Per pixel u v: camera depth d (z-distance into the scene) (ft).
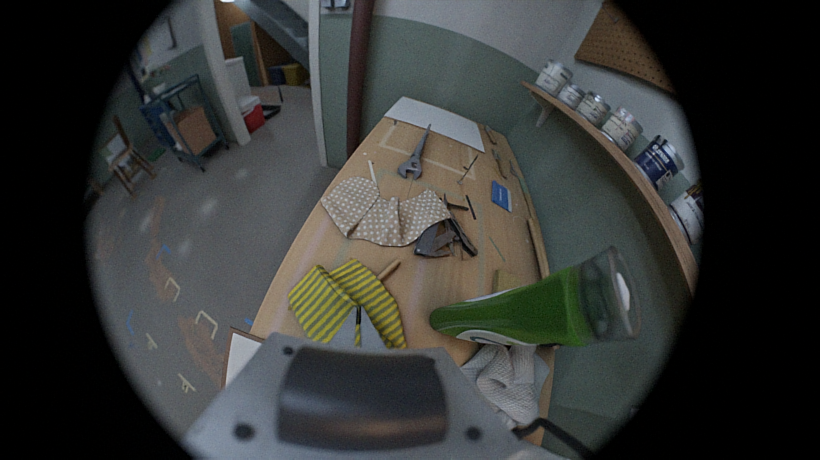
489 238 1.137
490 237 1.144
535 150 1.752
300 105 6.572
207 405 0.969
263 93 7.296
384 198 1.148
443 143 1.735
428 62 2.011
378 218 1.041
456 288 0.896
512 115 2.245
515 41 1.317
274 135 5.019
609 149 0.477
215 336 1.793
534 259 1.117
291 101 6.775
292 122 5.625
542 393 0.543
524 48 1.339
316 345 0.246
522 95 1.912
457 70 1.991
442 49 1.786
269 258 2.914
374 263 0.895
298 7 5.246
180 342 1.382
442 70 2.060
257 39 5.231
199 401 0.932
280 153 4.548
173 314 1.584
